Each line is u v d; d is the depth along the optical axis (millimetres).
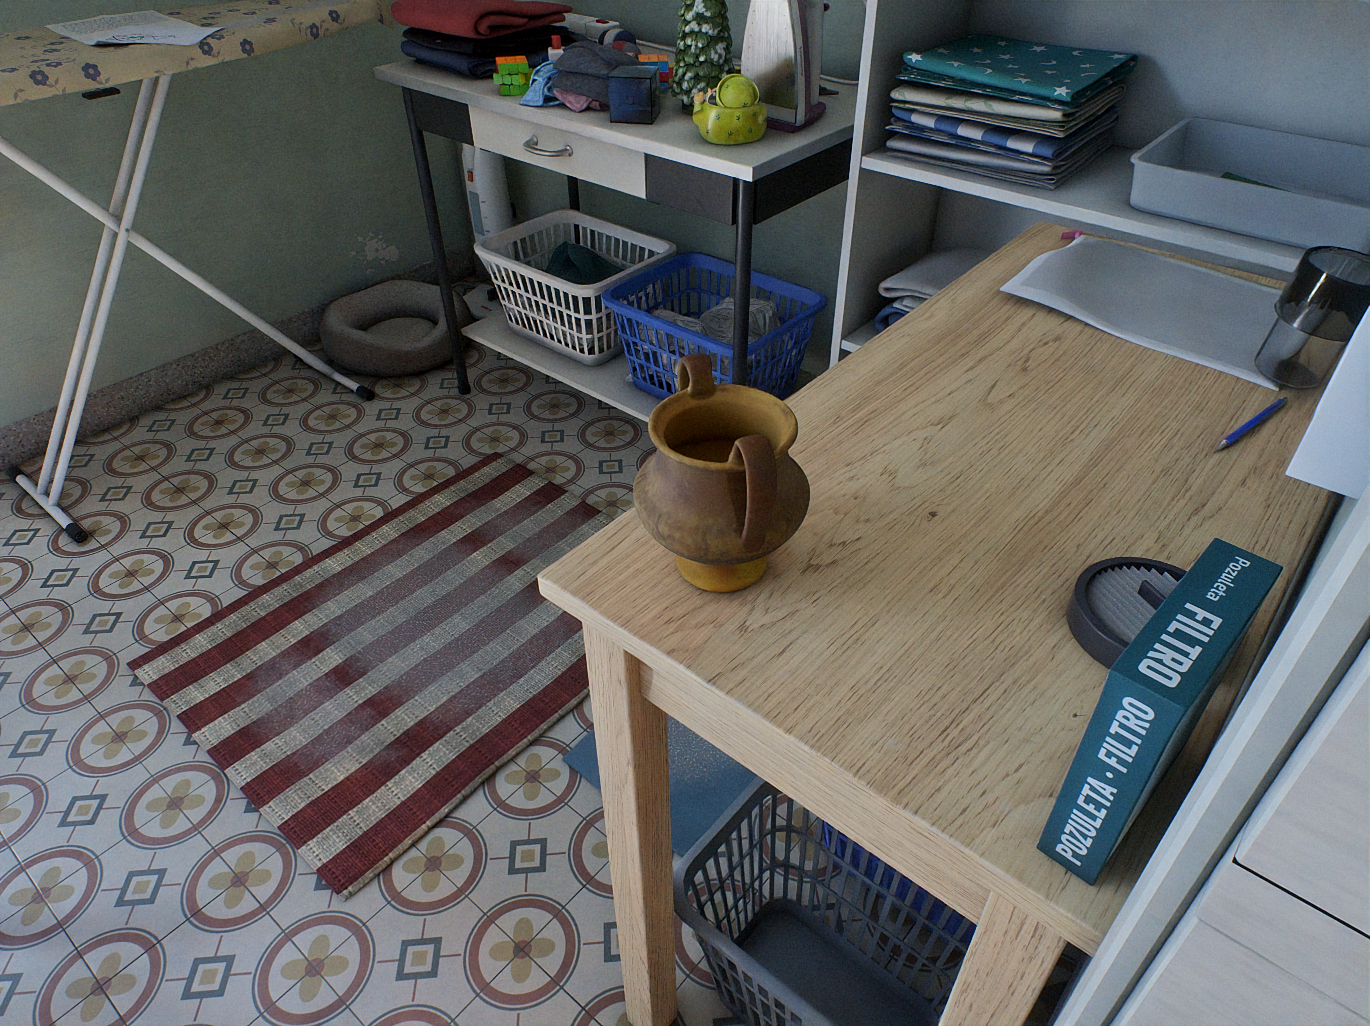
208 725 1557
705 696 613
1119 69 1419
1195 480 776
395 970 1243
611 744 800
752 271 2058
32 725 1569
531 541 1935
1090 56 1446
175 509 2034
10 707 1600
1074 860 492
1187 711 411
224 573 1869
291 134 2356
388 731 1550
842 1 1755
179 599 1810
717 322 2072
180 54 1719
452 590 1819
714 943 1003
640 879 914
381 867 1352
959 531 725
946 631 640
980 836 516
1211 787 287
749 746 678
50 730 1561
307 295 2573
